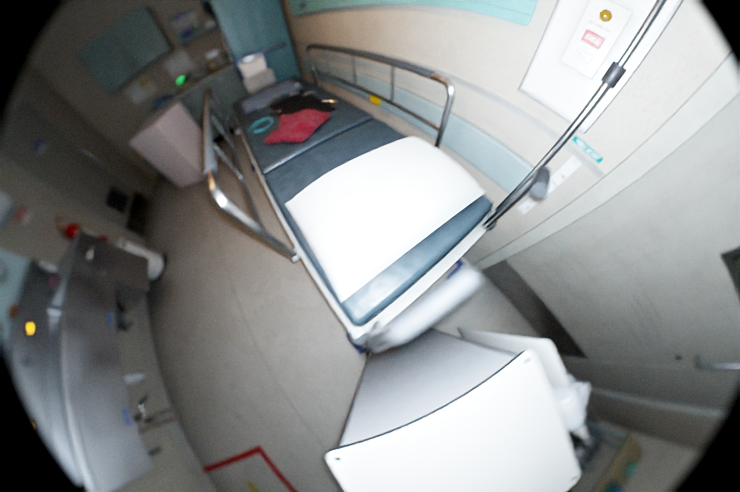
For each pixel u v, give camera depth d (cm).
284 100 97.1
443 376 37.2
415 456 18.9
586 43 15.0
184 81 127.6
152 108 129.4
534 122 40.9
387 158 49.3
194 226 142.3
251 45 92.3
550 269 66.2
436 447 19.4
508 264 90.3
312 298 113.7
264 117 89.0
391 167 47.2
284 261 125.6
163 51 85.2
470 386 27.7
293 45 118.5
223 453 57.7
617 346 41.3
